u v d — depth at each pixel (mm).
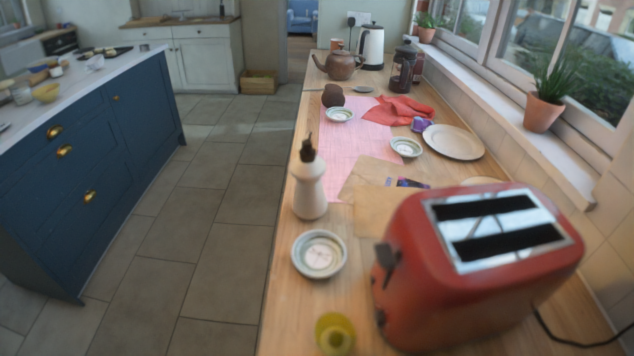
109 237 1320
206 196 1747
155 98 1727
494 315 263
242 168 2029
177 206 1644
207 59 2882
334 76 1183
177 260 1318
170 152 2065
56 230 896
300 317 363
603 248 371
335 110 910
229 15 3005
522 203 351
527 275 235
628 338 278
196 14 2970
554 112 552
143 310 1056
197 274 1267
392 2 1531
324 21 1591
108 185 1276
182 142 2207
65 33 2770
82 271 1078
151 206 1616
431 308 244
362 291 405
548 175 533
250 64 3379
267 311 367
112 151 1302
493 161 736
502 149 711
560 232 282
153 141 1730
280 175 1992
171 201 1674
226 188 1833
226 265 1334
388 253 289
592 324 327
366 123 874
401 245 295
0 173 648
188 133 2395
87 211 1107
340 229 511
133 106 1486
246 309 1147
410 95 1114
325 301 388
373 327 356
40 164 831
